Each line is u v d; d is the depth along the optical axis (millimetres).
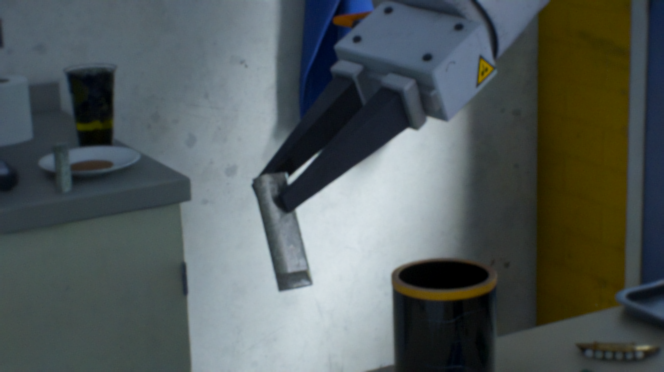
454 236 3001
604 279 2925
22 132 2245
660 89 2684
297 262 824
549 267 3091
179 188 1986
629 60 2744
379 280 2930
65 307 1981
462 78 870
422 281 1152
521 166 3050
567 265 3031
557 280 3072
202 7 2594
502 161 3021
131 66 2550
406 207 2922
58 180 1926
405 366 1108
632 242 2825
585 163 2919
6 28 2421
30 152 2175
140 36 2546
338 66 887
